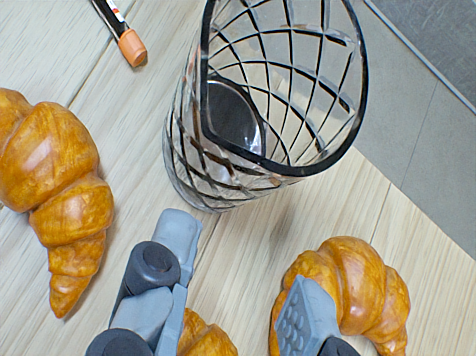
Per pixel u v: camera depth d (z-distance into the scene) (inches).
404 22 59.00
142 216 11.80
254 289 12.61
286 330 4.49
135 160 11.98
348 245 12.08
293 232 13.38
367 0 59.83
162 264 3.51
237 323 12.26
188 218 4.34
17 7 11.56
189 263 3.82
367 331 12.30
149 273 3.36
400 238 14.78
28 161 9.14
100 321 11.00
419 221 15.19
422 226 15.19
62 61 11.73
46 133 9.33
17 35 11.44
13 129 9.49
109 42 12.36
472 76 59.37
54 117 9.58
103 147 11.73
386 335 12.17
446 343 14.71
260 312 12.57
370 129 57.55
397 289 12.21
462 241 59.76
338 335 4.14
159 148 12.28
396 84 60.38
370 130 57.53
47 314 10.62
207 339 10.33
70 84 11.70
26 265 10.63
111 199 10.39
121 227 11.55
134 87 12.32
